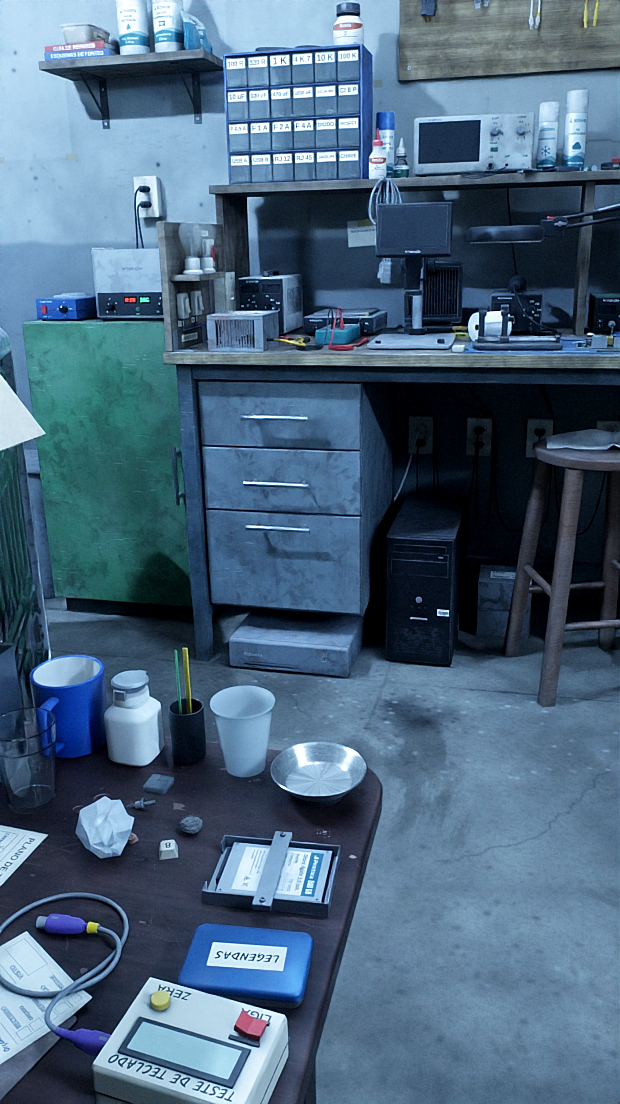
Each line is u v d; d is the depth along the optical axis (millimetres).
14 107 2769
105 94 2688
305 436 2203
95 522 2654
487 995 1354
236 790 936
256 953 697
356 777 920
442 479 2830
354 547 2268
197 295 2260
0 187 2863
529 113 2256
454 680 2323
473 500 2828
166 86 2642
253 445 2243
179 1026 607
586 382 1991
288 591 2353
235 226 2545
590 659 2422
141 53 2498
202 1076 568
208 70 2581
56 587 2761
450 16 2397
